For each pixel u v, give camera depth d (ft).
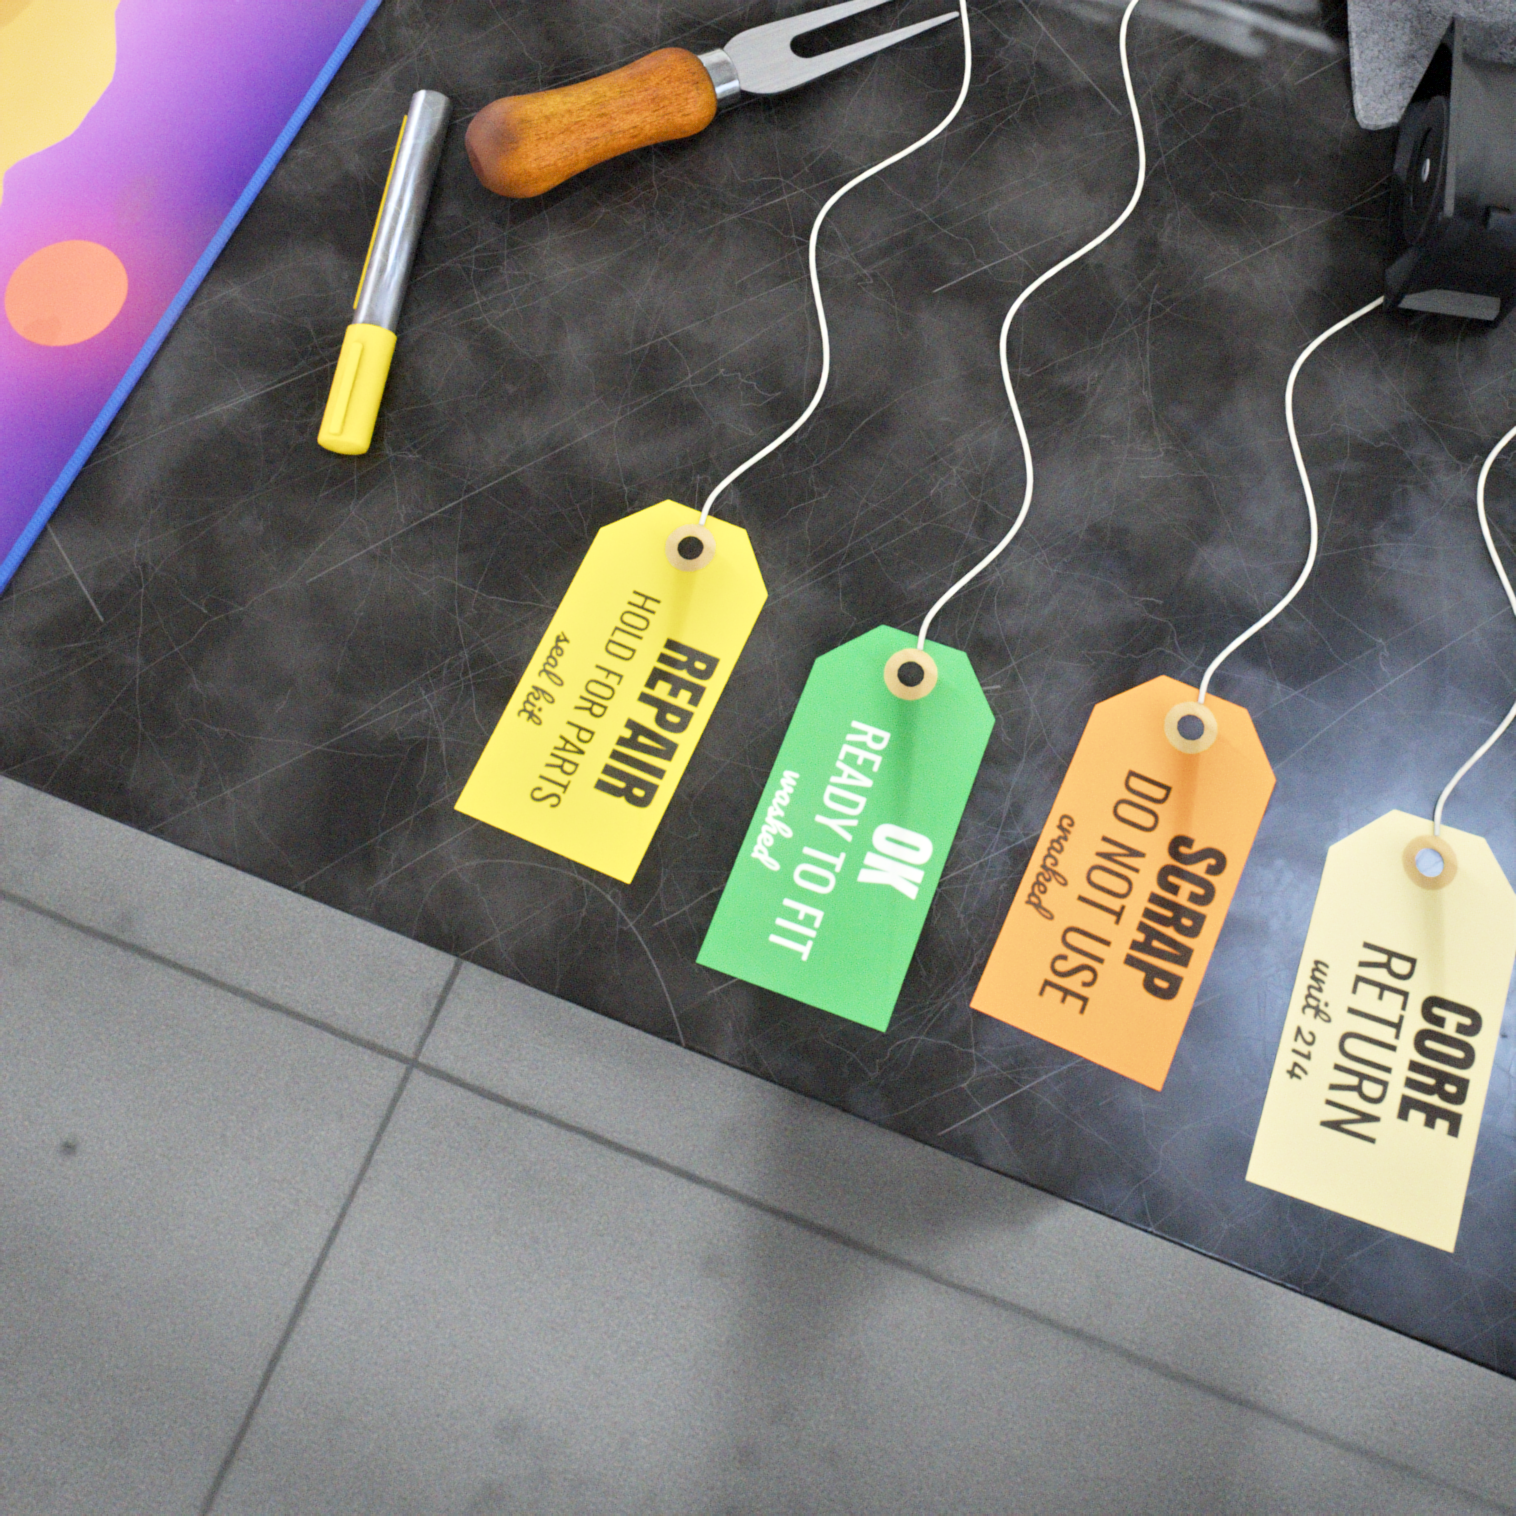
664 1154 4.820
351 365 2.112
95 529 2.100
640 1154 4.820
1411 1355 4.634
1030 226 2.253
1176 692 2.021
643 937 1.921
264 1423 4.576
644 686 2.024
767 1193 4.783
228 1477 4.530
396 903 1.935
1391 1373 4.618
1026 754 1.997
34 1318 4.669
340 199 2.269
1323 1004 1.892
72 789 1.983
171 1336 4.653
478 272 2.229
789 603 2.064
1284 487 2.119
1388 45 2.313
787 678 2.030
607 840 1.958
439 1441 4.561
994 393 2.165
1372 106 2.303
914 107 2.321
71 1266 4.716
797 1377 4.615
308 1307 4.678
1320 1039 1.878
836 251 2.240
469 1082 4.890
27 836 5.146
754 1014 1.891
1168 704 2.016
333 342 2.192
